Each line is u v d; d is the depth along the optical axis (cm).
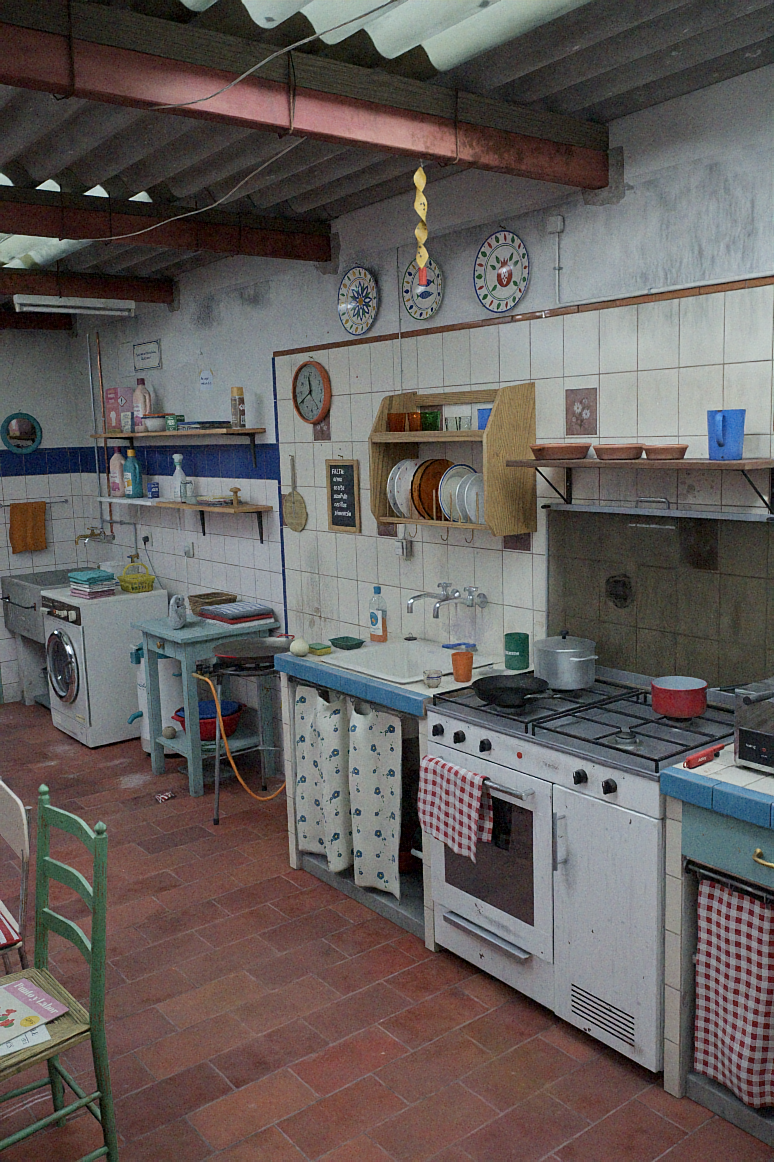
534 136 289.5
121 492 602.1
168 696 537.7
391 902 357.7
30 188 349.6
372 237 405.9
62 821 238.6
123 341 606.1
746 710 241.6
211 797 483.9
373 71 253.2
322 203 396.3
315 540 465.4
